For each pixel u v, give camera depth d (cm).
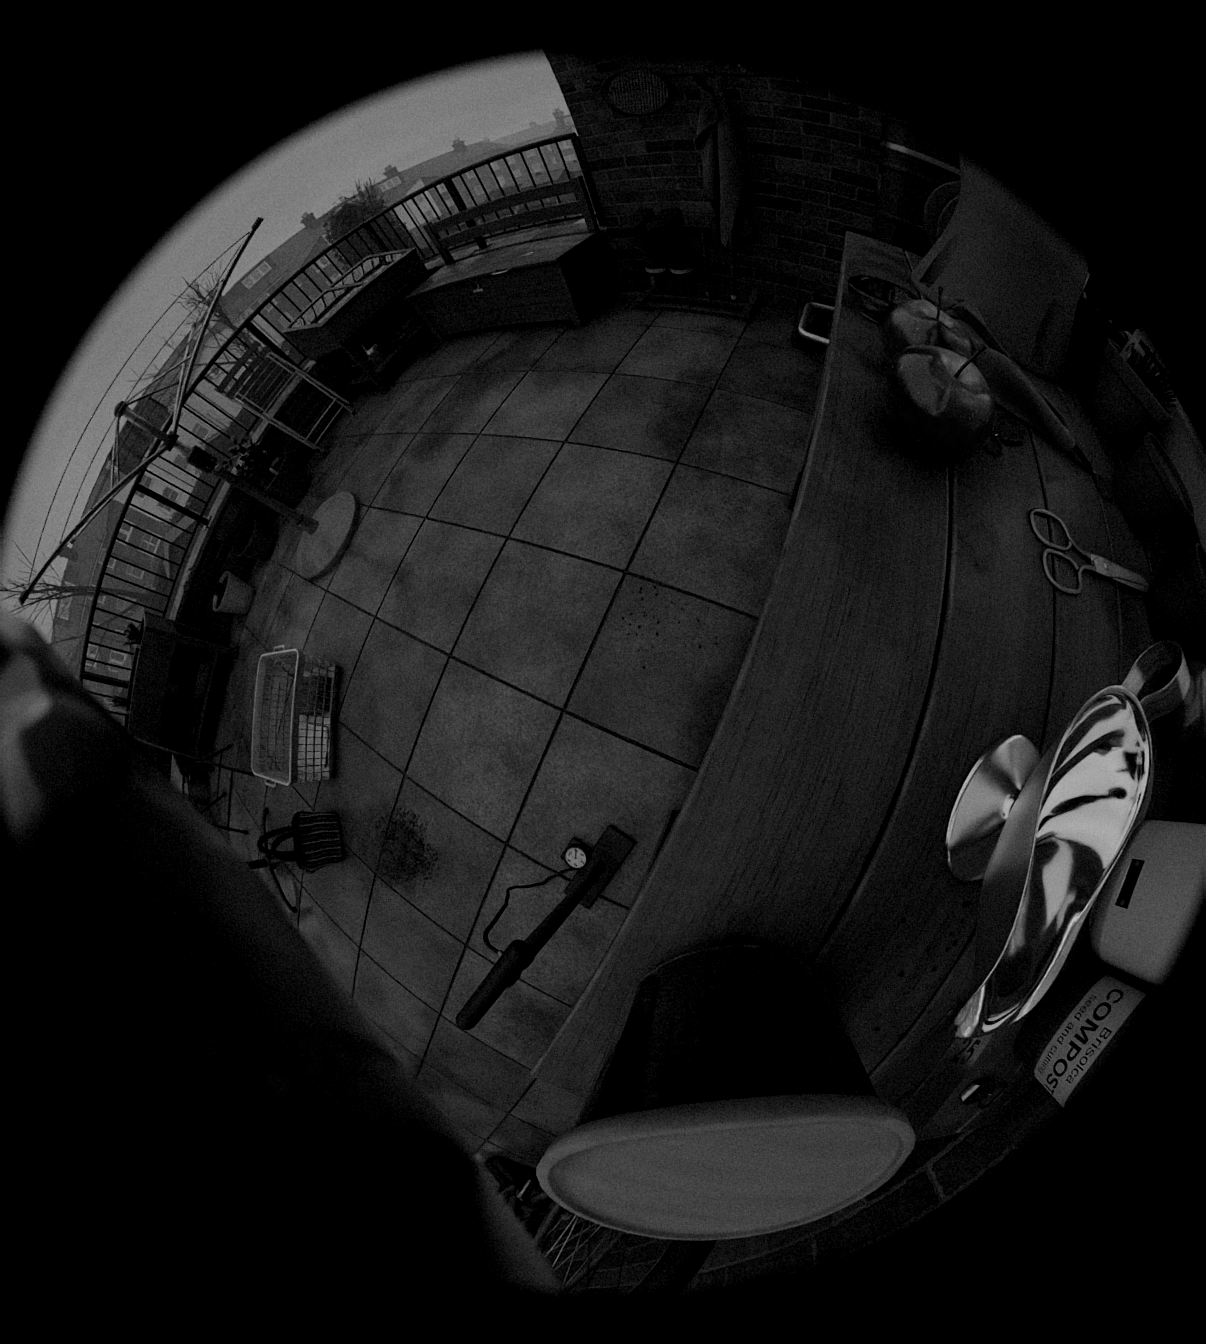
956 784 14.1
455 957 102.3
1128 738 6.0
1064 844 8.3
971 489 16.0
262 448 142.0
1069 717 12.2
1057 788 9.8
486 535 126.6
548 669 112.5
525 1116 82.7
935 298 17.7
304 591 149.0
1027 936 6.6
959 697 14.8
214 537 136.9
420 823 113.2
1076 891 6.2
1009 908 6.8
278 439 149.4
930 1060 9.7
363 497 150.3
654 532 113.4
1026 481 14.8
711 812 16.8
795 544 18.0
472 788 111.2
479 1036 94.6
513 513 126.0
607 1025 15.4
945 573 16.0
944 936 12.4
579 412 129.7
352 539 145.6
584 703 108.5
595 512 118.8
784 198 59.3
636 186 73.6
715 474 112.8
